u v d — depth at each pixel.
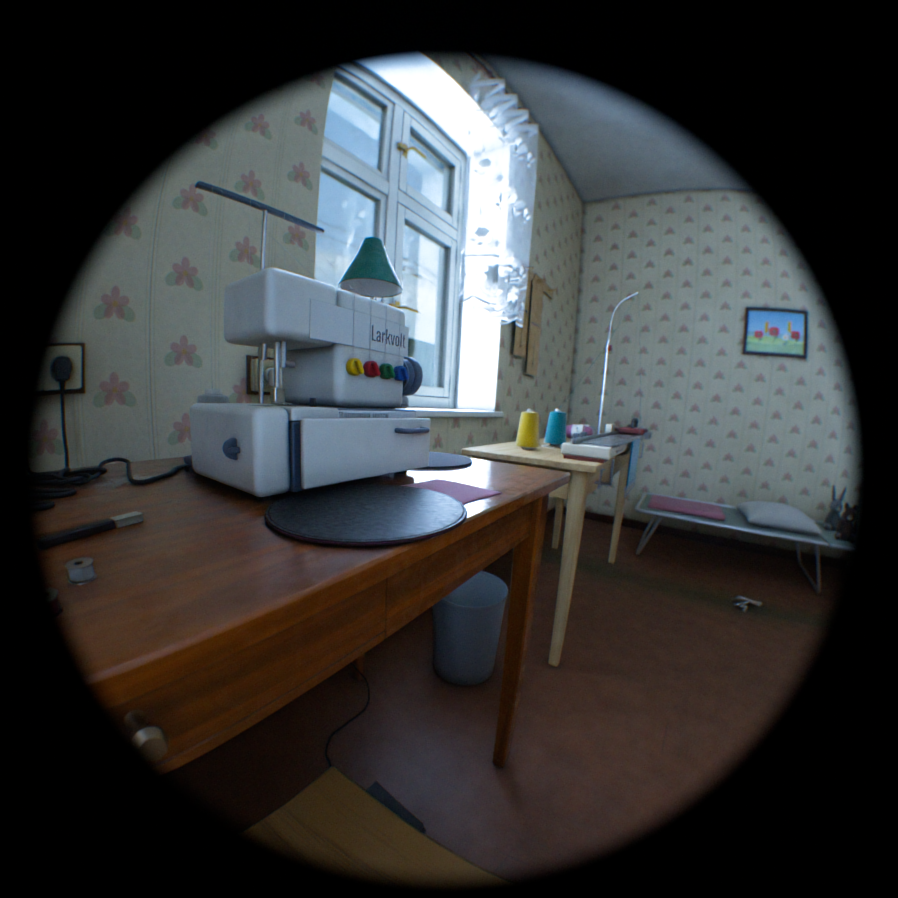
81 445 0.564
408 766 0.828
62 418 0.497
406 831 0.321
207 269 0.698
